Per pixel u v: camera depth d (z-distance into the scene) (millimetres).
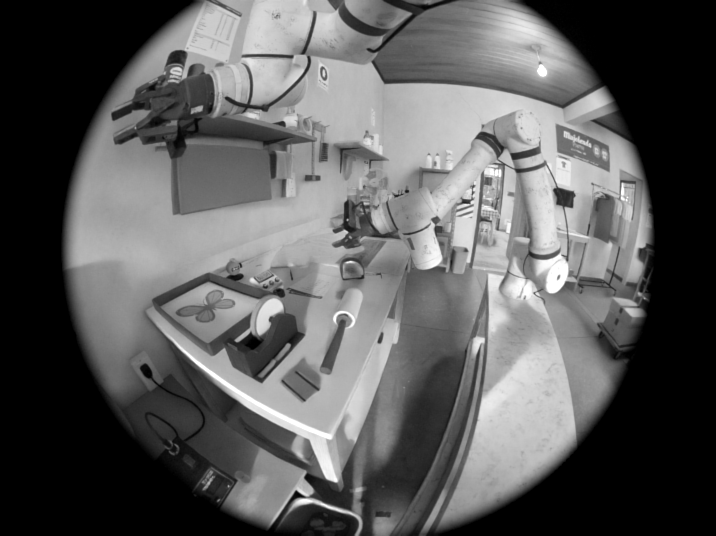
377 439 778
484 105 2230
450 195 748
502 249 3913
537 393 368
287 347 380
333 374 333
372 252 972
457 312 1865
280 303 404
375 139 1991
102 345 241
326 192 1476
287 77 302
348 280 699
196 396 556
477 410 399
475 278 2589
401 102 2601
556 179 2128
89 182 206
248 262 819
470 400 762
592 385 657
